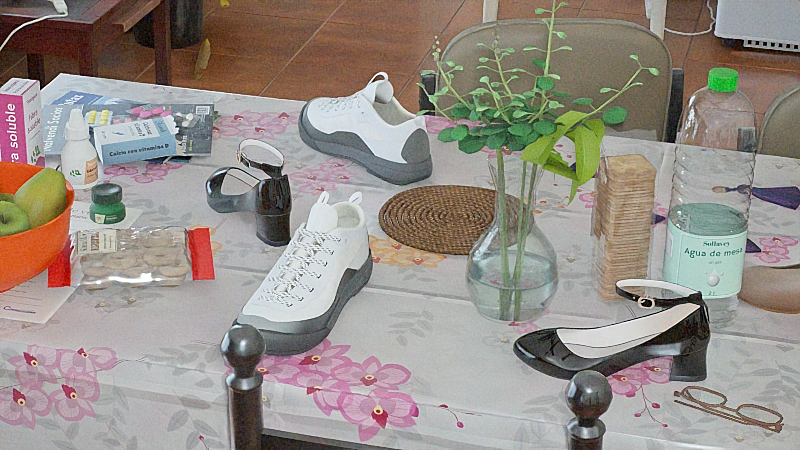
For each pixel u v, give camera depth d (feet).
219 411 7.050
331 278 7.305
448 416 6.808
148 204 8.417
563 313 7.521
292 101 9.641
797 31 17.569
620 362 6.985
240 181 8.605
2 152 8.461
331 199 8.515
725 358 7.198
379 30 18.232
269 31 18.128
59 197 7.568
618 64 10.087
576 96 10.174
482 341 7.286
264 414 7.008
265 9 18.753
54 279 7.550
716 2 19.311
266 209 7.974
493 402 6.827
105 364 7.103
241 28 18.193
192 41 17.661
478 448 6.820
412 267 7.880
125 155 8.731
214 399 7.033
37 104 8.495
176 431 7.146
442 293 7.662
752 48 17.986
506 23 9.994
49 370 7.177
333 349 7.194
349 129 8.825
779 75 17.297
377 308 7.524
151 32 17.502
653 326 7.107
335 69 17.172
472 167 8.900
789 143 9.417
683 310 7.045
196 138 9.059
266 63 17.281
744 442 6.623
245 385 5.871
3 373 7.239
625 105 10.232
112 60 17.259
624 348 7.102
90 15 14.153
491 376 7.023
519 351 7.098
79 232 7.746
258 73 17.028
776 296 7.527
